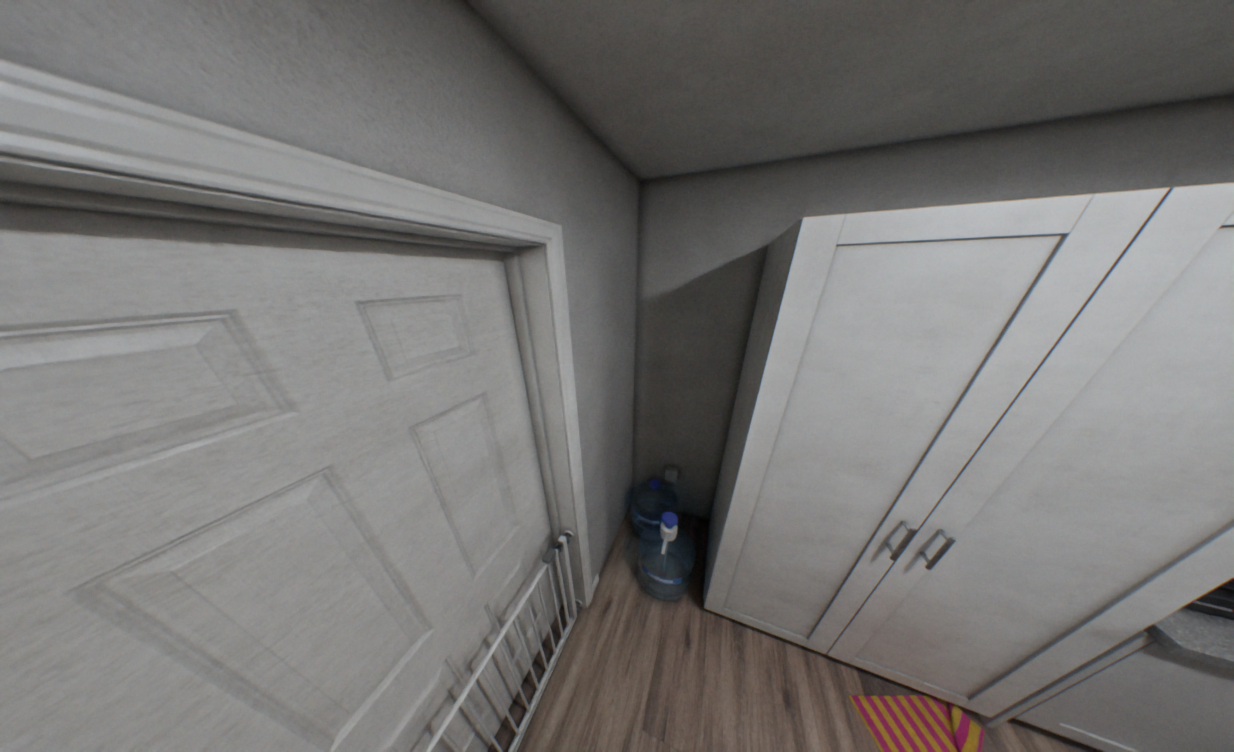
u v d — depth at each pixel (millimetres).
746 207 1071
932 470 692
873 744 952
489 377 694
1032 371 551
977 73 566
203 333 303
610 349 1144
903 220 528
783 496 887
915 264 553
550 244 646
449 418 610
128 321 264
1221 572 576
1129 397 524
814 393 723
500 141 487
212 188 230
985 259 516
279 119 257
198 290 293
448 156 407
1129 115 710
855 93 621
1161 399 511
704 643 1222
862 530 837
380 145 330
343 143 300
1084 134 745
